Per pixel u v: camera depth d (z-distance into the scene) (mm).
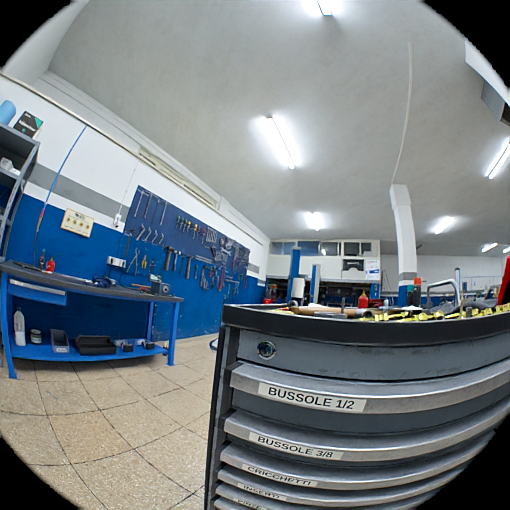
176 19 948
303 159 3978
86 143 1266
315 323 202
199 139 3698
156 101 2547
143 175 2017
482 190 2188
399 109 1861
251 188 5660
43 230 1014
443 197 3465
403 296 3303
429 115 1601
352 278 8257
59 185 1108
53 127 855
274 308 440
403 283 3371
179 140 3730
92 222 1488
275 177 4906
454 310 202
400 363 147
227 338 255
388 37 710
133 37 1062
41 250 1003
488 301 131
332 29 980
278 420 192
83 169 1314
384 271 9442
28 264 828
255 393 184
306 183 4932
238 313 249
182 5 712
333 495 81
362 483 70
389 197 4535
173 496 233
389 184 3976
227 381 201
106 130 2639
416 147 2461
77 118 1061
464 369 90
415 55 729
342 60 1448
